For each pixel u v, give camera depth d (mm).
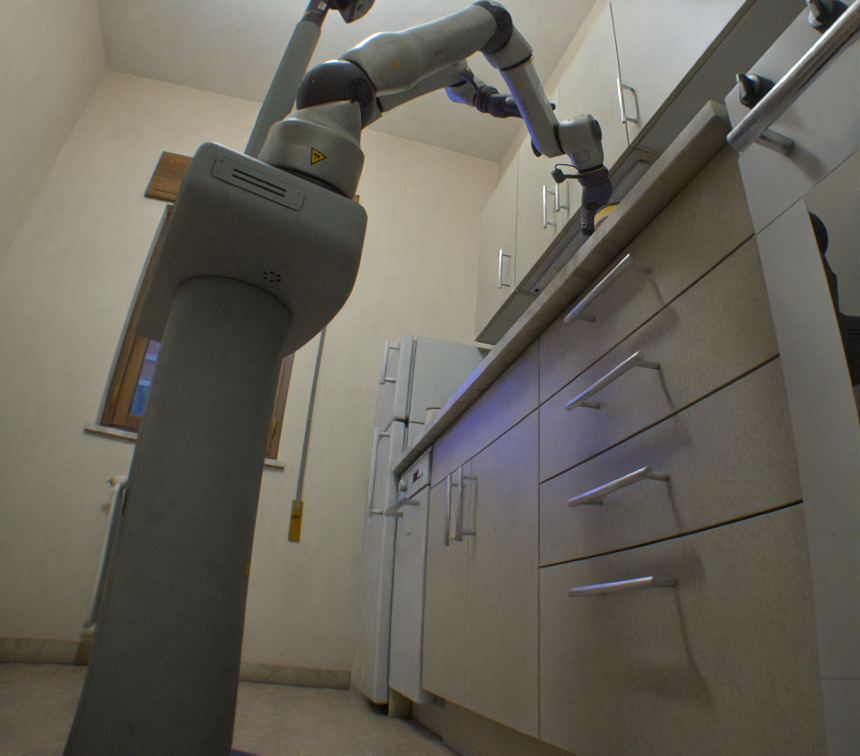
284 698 1871
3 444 2167
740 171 623
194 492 611
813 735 411
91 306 2612
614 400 858
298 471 2724
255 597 2373
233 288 740
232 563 618
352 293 3272
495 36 1023
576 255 987
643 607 678
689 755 531
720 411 639
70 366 2446
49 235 2652
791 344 507
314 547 2591
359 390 3040
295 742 1236
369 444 2932
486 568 1188
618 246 925
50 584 2023
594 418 902
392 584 1995
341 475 2803
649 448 750
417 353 2454
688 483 661
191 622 549
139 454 627
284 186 666
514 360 1289
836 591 397
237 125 3442
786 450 535
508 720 937
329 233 686
